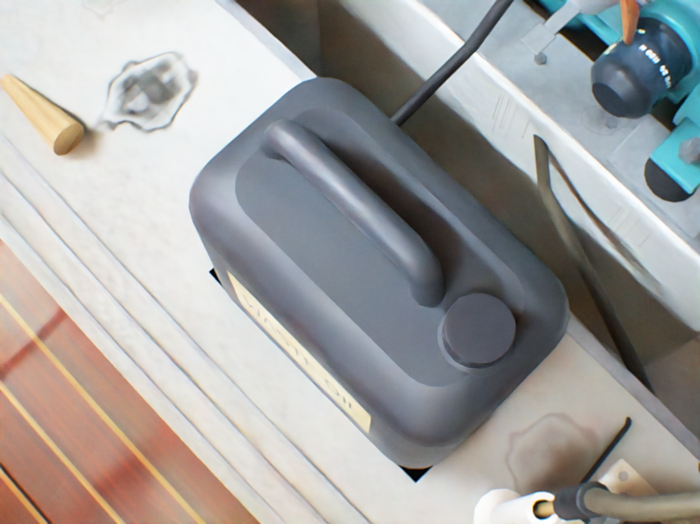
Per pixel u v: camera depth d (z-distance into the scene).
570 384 0.945
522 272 0.719
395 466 0.924
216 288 0.970
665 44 0.997
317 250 0.721
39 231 0.986
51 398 0.941
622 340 1.038
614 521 0.821
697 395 1.496
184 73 1.033
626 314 1.373
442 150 1.470
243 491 0.917
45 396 0.941
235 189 0.734
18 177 1.002
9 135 1.014
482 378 0.699
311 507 0.909
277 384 0.945
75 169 1.004
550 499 0.721
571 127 1.137
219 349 0.954
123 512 0.912
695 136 1.057
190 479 0.921
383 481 0.920
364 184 0.684
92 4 1.056
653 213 1.111
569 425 0.934
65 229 0.986
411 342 0.703
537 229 1.405
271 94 1.026
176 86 1.028
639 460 0.924
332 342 0.710
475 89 1.229
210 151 1.009
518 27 1.172
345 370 0.715
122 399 0.941
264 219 0.727
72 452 0.927
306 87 0.763
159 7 1.055
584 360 0.951
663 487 0.917
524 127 1.200
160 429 0.933
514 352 0.705
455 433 0.702
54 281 0.967
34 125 0.994
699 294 1.152
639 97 0.994
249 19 1.048
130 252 0.980
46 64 1.037
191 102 1.024
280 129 0.694
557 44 1.166
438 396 0.694
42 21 1.051
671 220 1.101
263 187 0.734
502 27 1.172
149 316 0.962
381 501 0.915
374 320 0.707
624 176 1.114
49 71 1.034
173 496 0.916
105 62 1.037
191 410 0.938
